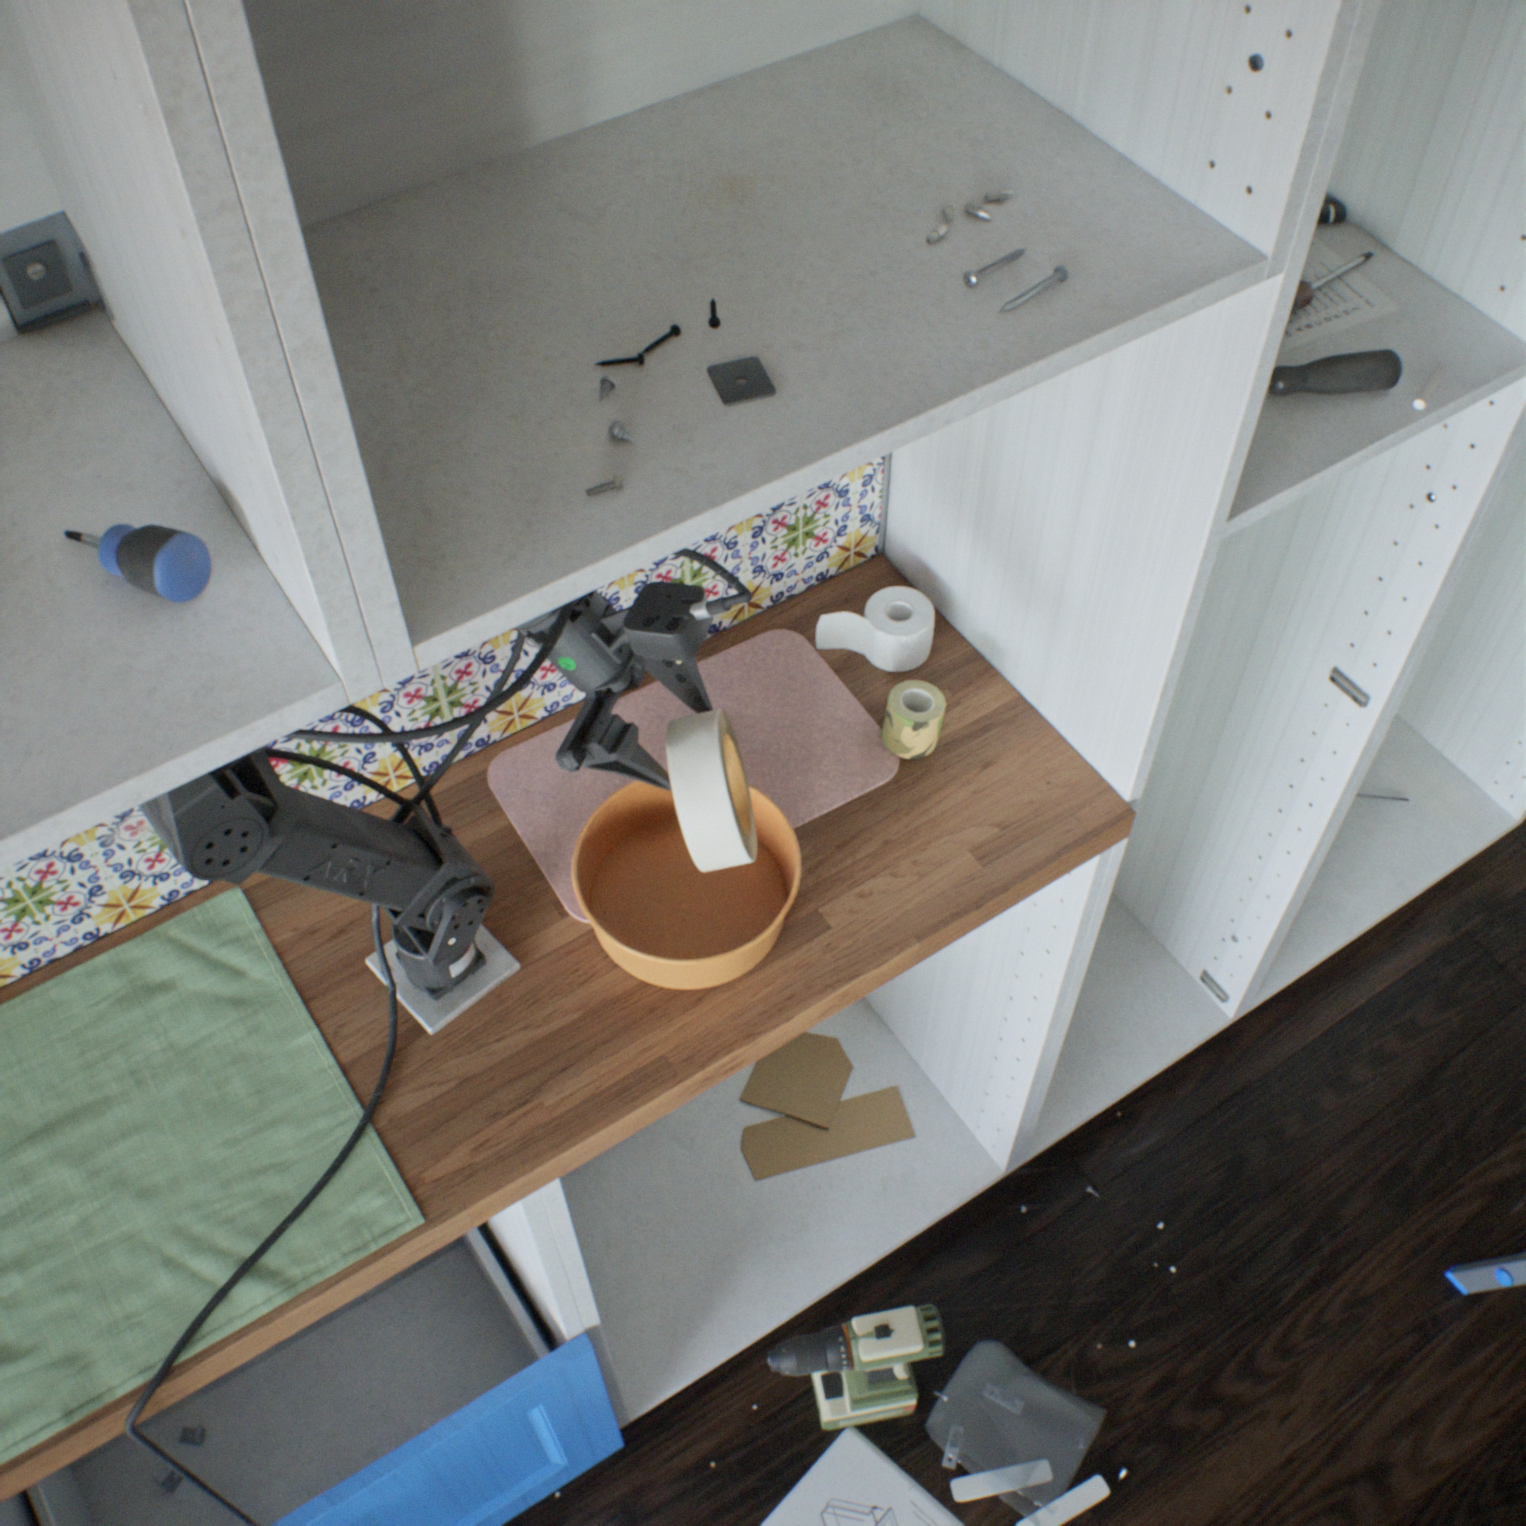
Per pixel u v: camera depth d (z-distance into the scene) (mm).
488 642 1361
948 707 1485
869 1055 2171
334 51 903
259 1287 1156
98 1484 1775
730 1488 1924
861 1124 2107
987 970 1814
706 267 944
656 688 1494
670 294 928
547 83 998
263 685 751
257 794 1028
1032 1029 1781
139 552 759
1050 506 1311
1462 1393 1983
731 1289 1977
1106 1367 2010
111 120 605
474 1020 1290
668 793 1368
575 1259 1427
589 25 985
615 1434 1820
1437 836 2384
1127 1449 1949
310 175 949
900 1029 2158
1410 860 2358
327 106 924
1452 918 2410
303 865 1075
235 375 620
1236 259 950
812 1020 1317
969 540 1448
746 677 1502
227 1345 1131
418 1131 1232
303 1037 1279
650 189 993
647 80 1038
